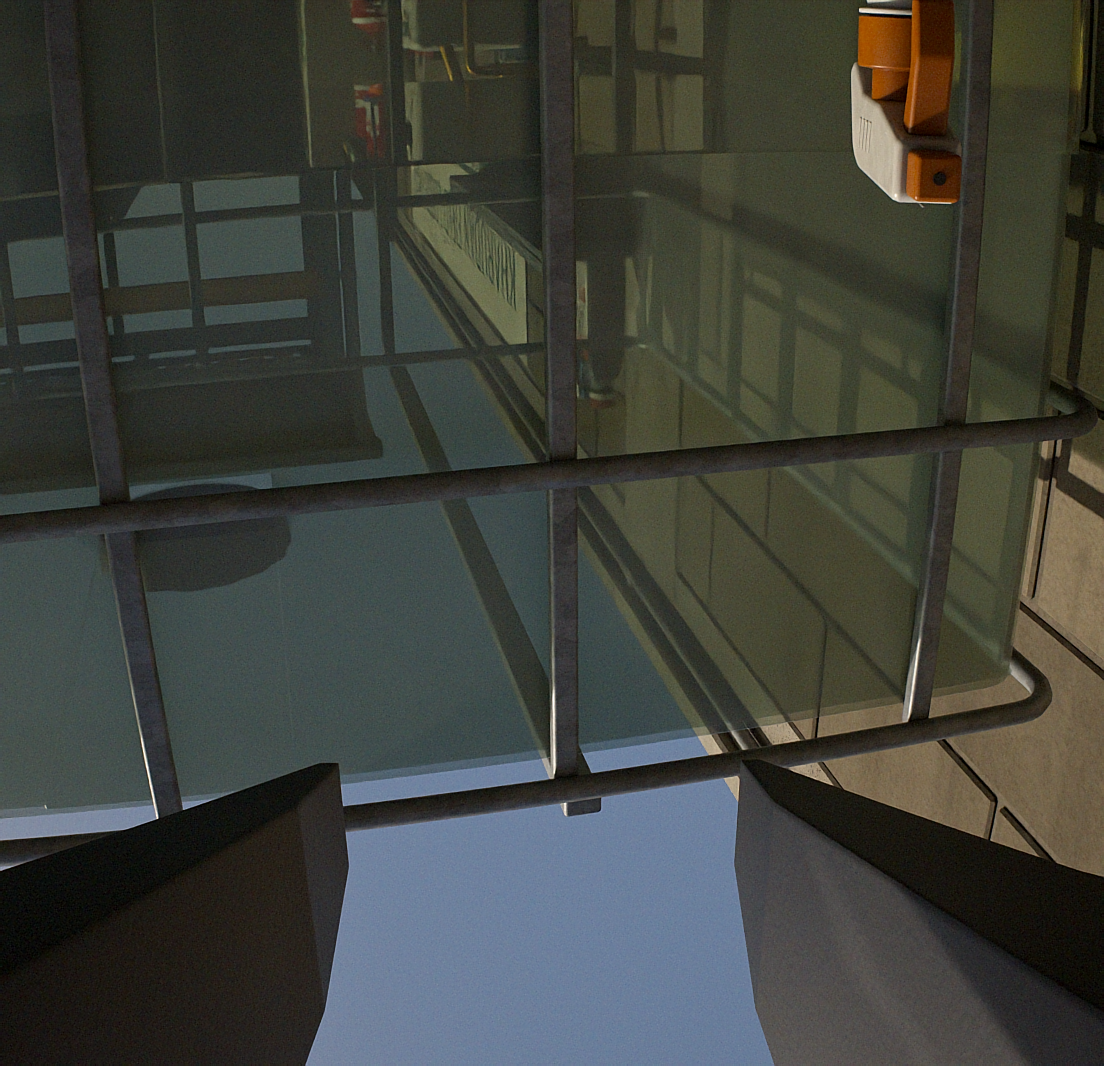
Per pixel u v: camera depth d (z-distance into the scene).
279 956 0.080
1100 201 0.891
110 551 0.650
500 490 0.675
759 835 0.089
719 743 1.873
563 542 0.706
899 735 0.801
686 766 0.774
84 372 0.613
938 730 0.807
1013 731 1.096
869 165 0.446
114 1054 0.057
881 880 0.064
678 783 0.774
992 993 0.051
